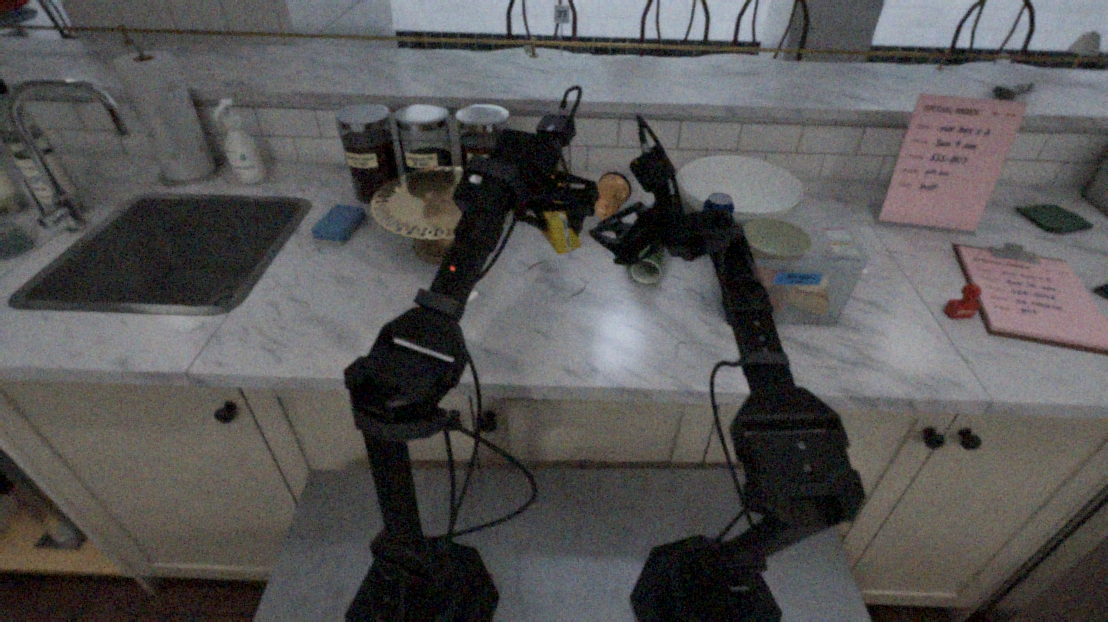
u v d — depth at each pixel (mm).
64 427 1142
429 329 638
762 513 559
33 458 1198
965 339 1065
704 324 1082
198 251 1479
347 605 857
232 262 1497
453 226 1117
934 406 964
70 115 1490
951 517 1255
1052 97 1502
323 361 988
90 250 1249
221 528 1369
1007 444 1095
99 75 1478
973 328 1089
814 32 3255
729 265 694
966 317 1110
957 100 1229
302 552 917
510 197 713
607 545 936
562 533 950
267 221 1419
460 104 1429
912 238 1325
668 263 1229
